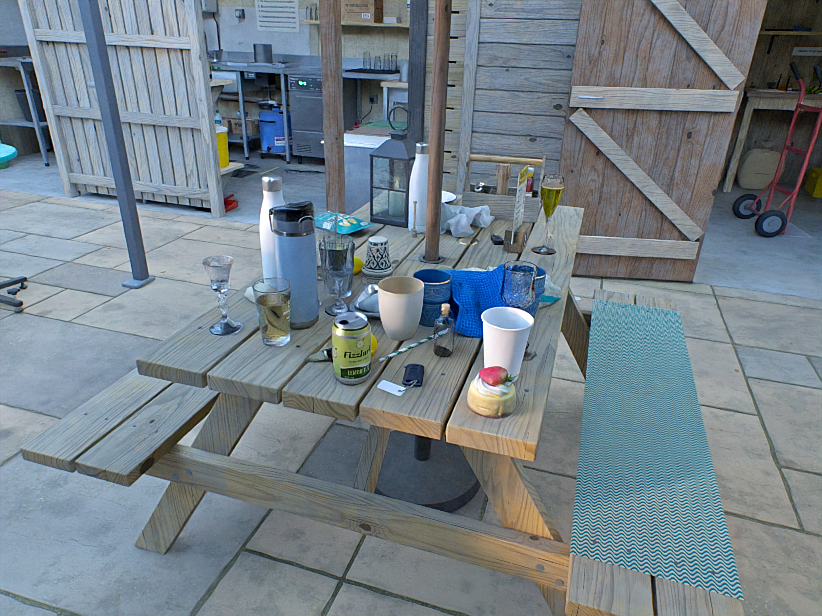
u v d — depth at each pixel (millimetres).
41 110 5613
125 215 3029
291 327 1189
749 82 5532
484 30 3241
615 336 1852
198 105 3985
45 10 4105
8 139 5796
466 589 1517
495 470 1131
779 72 5434
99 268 3381
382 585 1521
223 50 6353
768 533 1726
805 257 3877
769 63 5429
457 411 955
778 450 2068
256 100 6228
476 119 3446
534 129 3370
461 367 1080
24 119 5757
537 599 1499
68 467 1277
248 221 4255
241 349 1118
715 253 3904
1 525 1674
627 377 1633
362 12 5499
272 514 1729
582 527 1135
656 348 1789
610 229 3312
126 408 1441
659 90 2967
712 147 3076
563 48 3160
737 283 3442
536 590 1523
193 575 1536
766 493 1873
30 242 3734
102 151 4437
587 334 2070
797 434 2156
